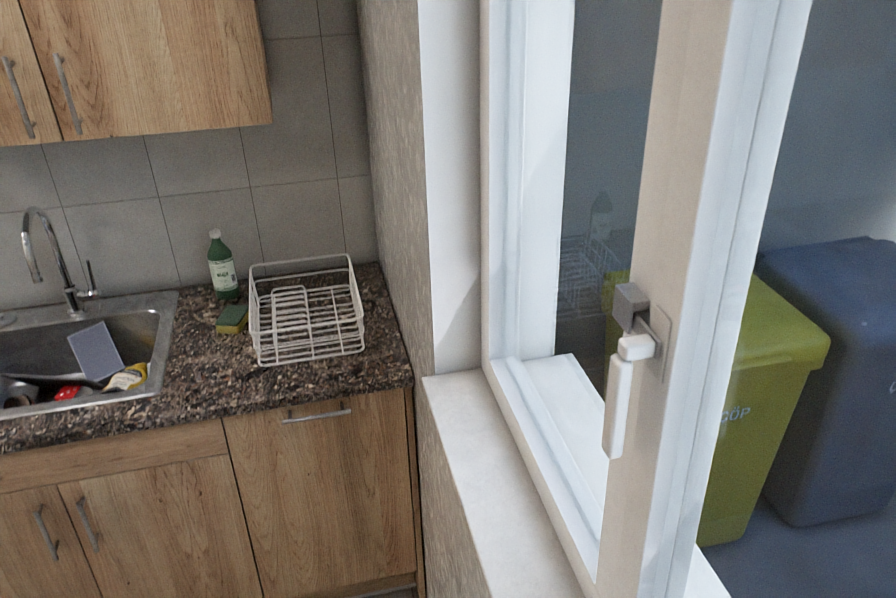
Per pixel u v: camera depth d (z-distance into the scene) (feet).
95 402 5.716
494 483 3.946
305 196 7.088
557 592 3.361
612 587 2.958
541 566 3.484
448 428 4.332
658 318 2.155
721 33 1.676
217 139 6.632
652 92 2.065
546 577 3.431
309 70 6.512
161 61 5.207
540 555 3.538
